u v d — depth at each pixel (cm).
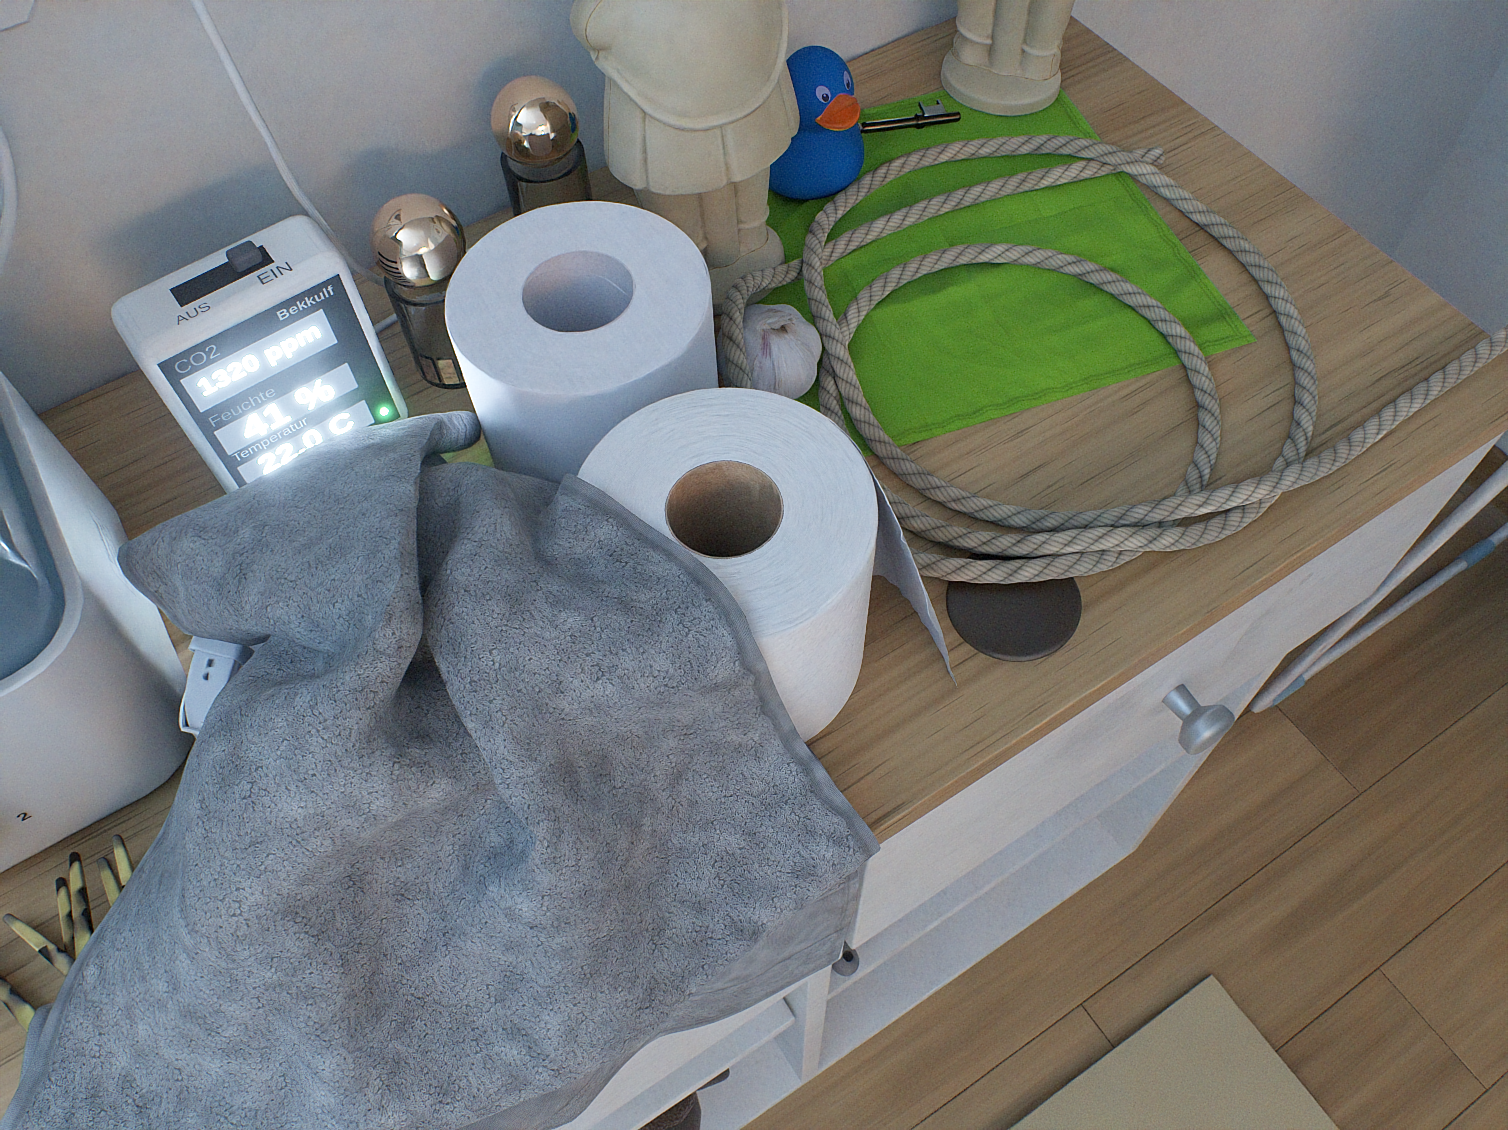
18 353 55.4
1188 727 58.0
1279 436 55.6
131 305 46.3
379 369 52.9
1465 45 116.0
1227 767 131.4
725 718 41.4
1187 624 50.4
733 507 45.5
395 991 38.3
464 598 37.0
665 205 55.1
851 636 43.8
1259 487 51.6
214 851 35.2
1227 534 51.9
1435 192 137.7
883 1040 117.1
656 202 54.9
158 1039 37.9
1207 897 123.9
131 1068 38.6
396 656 34.8
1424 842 126.5
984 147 65.2
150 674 44.1
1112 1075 114.1
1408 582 143.4
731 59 48.0
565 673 37.2
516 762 36.1
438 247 51.0
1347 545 57.7
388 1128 37.5
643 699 38.2
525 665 36.8
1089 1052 116.1
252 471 52.4
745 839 42.7
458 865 38.7
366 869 37.0
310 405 51.8
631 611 38.3
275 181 56.4
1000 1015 118.2
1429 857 125.6
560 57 60.2
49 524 41.5
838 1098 114.4
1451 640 139.2
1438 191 137.3
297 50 52.4
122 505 54.8
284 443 52.4
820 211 64.0
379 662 34.4
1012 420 56.4
